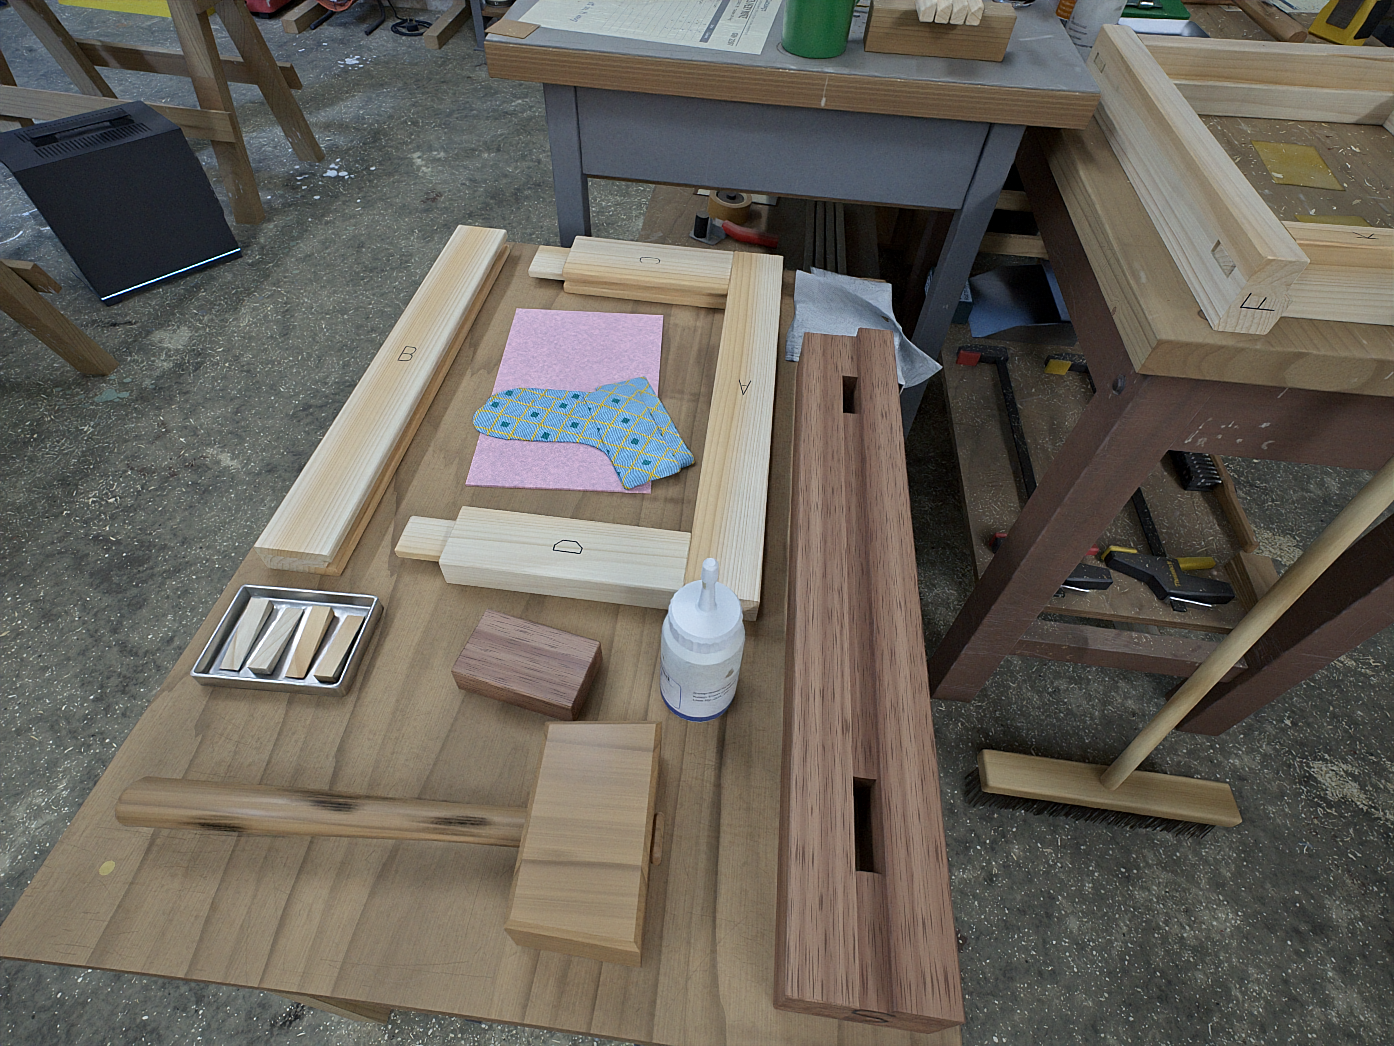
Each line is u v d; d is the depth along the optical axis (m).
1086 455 0.815
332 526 0.633
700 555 0.628
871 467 0.651
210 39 1.901
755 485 0.683
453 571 0.621
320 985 0.449
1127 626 1.335
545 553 0.623
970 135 0.908
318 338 1.825
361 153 2.457
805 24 0.818
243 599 0.608
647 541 0.636
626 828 0.451
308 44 3.031
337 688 0.554
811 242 1.757
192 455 1.557
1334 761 1.222
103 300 1.850
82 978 0.967
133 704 1.202
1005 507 1.259
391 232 2.154
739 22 0.909
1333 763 1.221
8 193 2.185
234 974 0.451
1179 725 1.236
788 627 0.603
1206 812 1.065
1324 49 0.907
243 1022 0.941
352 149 2.472
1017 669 1.306
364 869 0.490
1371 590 0.915
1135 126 0.830
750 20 0.915
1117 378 0.760
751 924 0.478
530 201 2.306
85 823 0.503
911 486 1.583
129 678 1.231
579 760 0.477
